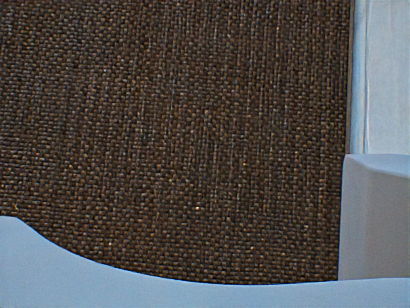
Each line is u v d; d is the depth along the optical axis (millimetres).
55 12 316
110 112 306
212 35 316
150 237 294
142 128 304
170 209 296
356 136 310
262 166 303
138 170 300
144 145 303
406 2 326
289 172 302
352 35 319
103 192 297
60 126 303
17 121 303
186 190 299
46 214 294
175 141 304
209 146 304
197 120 306
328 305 89
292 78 312
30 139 301
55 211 295
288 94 311
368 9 325
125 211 296
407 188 138
